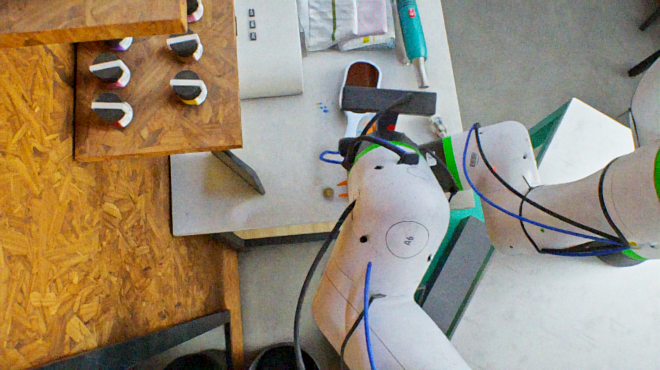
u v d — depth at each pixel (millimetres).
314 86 1001
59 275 496
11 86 438
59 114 526
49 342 463
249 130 977
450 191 830
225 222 935
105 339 592
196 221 934
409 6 983
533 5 2075
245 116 983
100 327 581
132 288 701
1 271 400
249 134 975
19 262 427
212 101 565
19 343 415
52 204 495
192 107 563
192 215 937
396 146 505
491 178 785
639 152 519
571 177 956
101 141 551
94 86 565
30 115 467
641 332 895
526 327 892
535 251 738
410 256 468
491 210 788
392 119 616
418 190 452
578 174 958
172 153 562
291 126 981
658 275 919
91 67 536
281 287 1790
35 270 452
